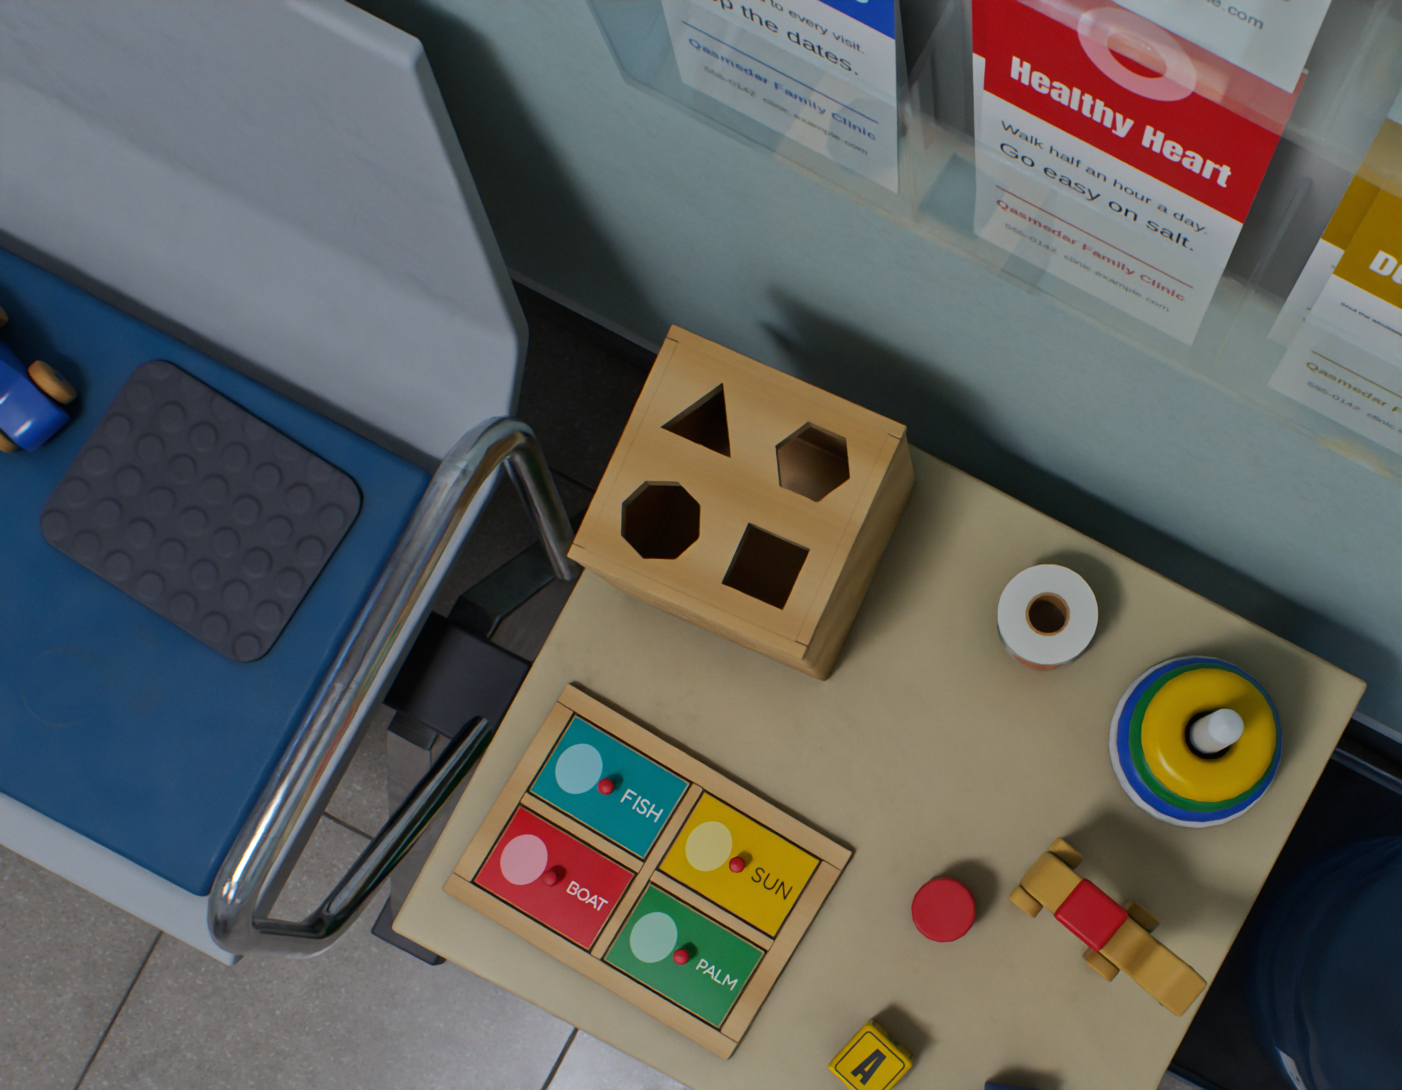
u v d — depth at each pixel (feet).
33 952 5.368
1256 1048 5.213
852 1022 3.724
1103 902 3.364
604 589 3.757
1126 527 4.163
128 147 3.798
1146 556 4.373
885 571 3.758
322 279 3.850
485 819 3.711
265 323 3.994
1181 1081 5.141
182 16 3.050
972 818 3.739
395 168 3.209
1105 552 3.759
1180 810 3.620
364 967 5.365
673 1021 3.695
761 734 3.746
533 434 3.547
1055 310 2.841
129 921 5.371
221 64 3.160
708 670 3.751
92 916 5.372
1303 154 1.841
